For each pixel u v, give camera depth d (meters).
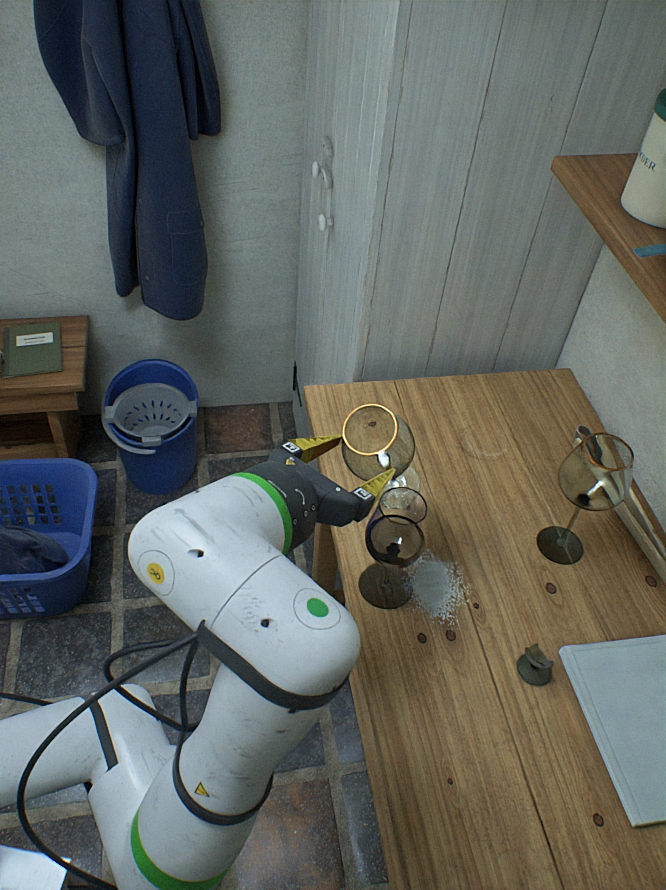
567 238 1.338
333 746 1.823
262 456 2.448
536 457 1.336
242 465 2.417
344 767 1.791
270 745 0.664
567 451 1.351
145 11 1.544
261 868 1.636
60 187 1.934
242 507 0.699
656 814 0.926
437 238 1.293
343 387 1.433
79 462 2.034
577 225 1.320
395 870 1.495
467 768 0.959
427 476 1.291
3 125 1.802
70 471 2.048
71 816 1.687
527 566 1.175
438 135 1.155
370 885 1.628
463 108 1.130
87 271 2.126
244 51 1.763
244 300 2.285
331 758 1.804
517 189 1.247
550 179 1.244
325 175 1.554
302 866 1.643
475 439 1.358
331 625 0.623
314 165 1.604
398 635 1.080
